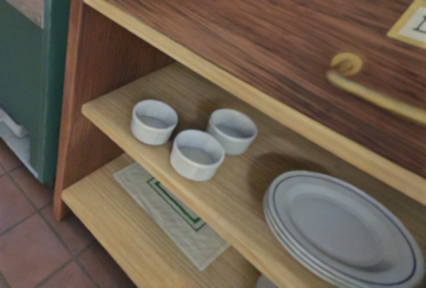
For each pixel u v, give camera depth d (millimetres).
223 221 547
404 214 604
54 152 864
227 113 686
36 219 935
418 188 325
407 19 288
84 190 865
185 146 646
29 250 874
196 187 588
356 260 504
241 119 680
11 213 940
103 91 732
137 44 718
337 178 642
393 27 295
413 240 526
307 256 495
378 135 328
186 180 596
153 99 748
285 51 357
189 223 832
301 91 359
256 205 577
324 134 360
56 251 879
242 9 373
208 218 557
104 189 874
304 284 494
